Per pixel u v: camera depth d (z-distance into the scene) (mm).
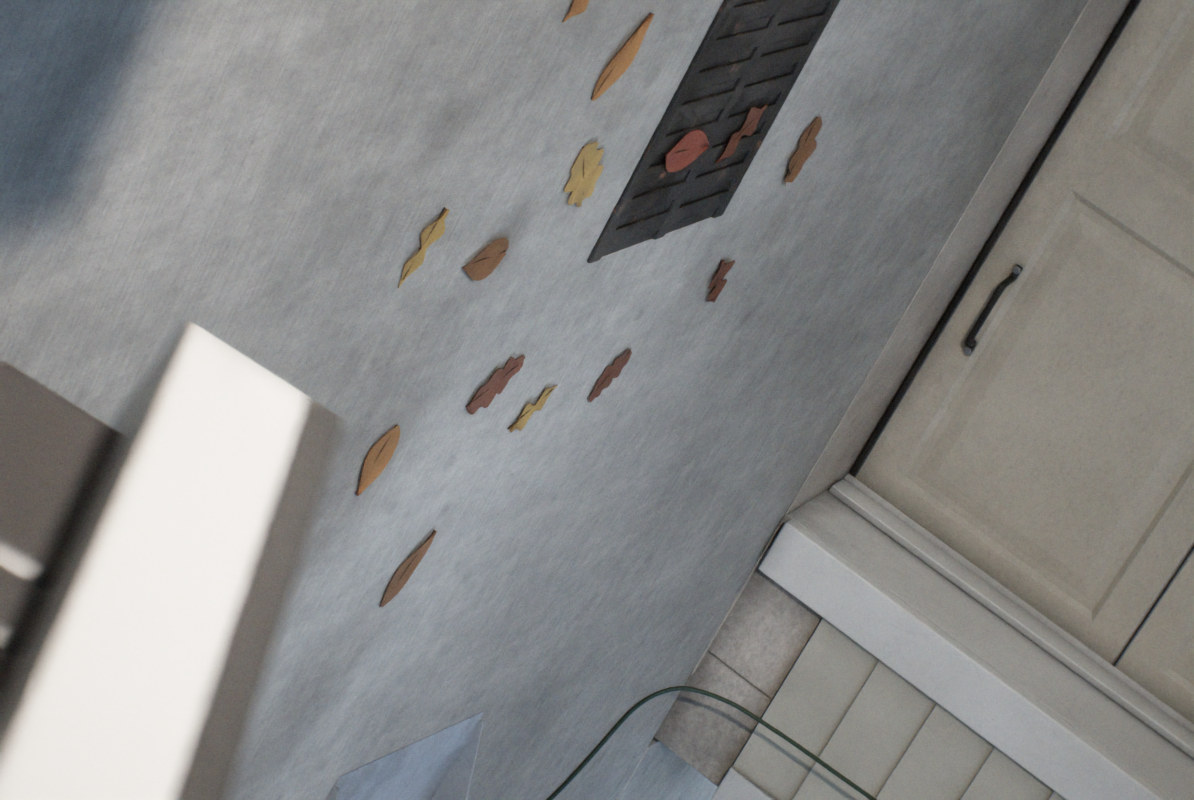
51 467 99
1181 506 4547
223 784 85
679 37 2885
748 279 3622
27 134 1952
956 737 4567
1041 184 4547
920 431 4737
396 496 3023
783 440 4306
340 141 2373
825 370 4256
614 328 3290
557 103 2721
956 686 4524
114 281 2191
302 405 105
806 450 4473
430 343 2830
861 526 4717
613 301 3226
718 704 4783
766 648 4717
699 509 4138
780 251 3666
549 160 2794
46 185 2016
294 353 2564
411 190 2558
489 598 3535
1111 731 4513
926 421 4728
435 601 3360
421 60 2407
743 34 3022
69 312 2161
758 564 4689
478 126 2596
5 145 1937
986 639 4582
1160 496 4567
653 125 2980
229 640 90
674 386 3641
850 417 4589
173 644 88
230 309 2395
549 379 3207
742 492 4292
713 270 3473
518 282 2932
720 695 4778
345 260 2532
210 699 87
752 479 4295
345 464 2840
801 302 3905
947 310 4675
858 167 3728
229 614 92
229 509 96
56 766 81
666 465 3841
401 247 2619
